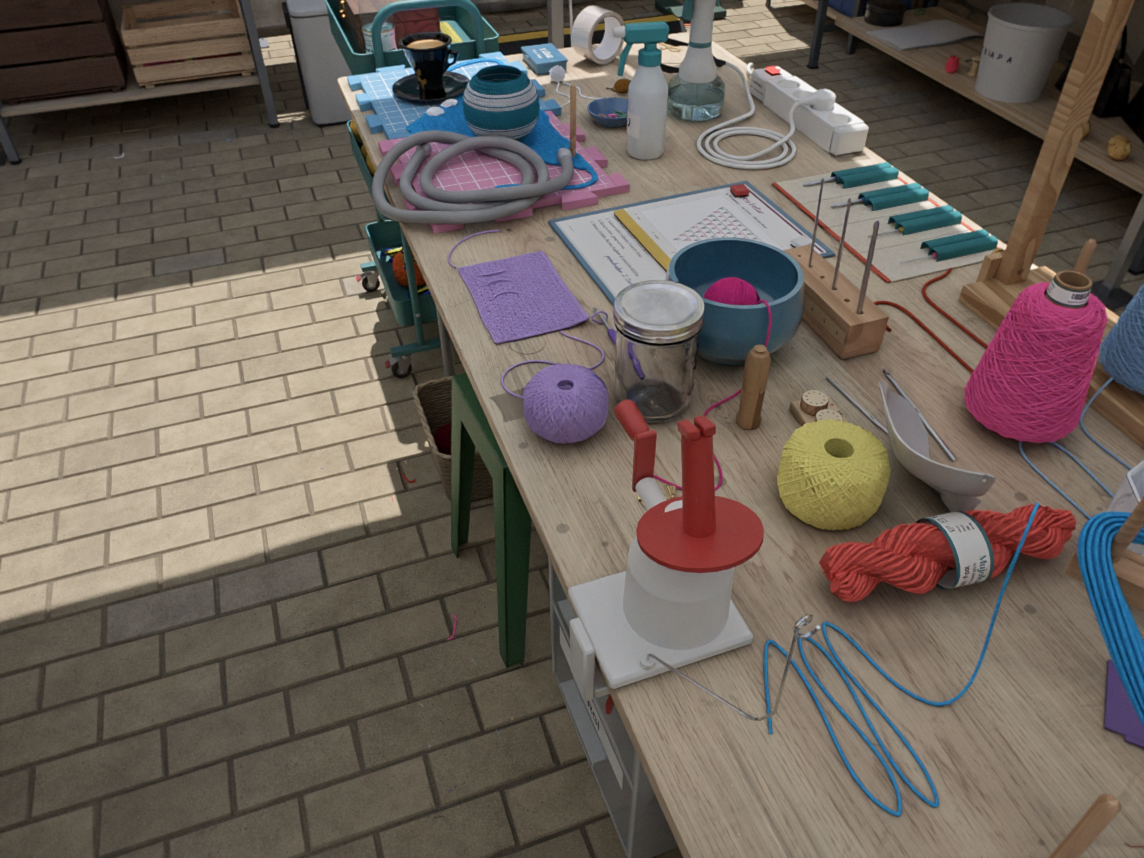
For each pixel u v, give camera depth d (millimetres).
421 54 1492
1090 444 901
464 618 1654
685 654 703
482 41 1746
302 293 2479
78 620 1654
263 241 2694
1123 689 688
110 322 2385
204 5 3299
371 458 1978
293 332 2338
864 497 778
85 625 1645
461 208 1224
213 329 2351
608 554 795
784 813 620
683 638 697
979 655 715
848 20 3638
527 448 900
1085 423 925
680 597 668
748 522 648
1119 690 688
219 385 2174
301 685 1555
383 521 1837
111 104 3494
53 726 1492
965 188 2936
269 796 1401
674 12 4206
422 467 1957
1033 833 609
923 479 769
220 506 1870
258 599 1688
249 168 3066
